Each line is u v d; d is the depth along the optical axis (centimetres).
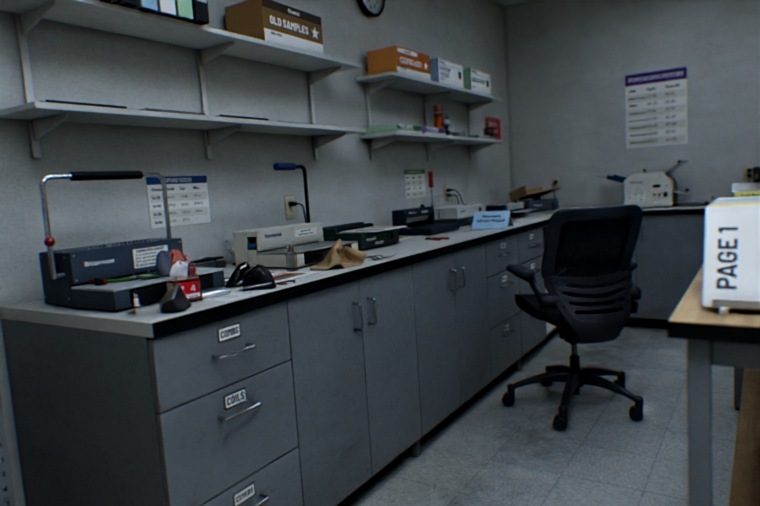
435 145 419.1
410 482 242.7
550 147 540.0
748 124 457.4
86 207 211.4
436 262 274.6
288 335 189.6
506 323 348.9
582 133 523.6
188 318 155.3
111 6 191.3
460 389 296.5
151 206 233.4
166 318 150.8
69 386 170.5
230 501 169.2
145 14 201.7
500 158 540.5
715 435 266.9
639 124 498.0
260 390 179.1
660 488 225.7
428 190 425.5
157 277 178.8
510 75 551.6
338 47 335.6
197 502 159.4
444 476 245.8
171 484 152.4
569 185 535.1
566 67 524.0
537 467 248.2
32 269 195.9
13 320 183.3
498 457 259.5
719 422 280.1
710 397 116.6
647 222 439.1
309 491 198.5
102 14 196.1
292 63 289.2
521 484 235.3
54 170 201.9
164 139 238.7
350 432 218.0
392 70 345.3
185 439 156.0
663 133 489.2
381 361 235.5
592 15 507.4
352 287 218.9
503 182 546.8
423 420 264.5
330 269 223.8
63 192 204.5
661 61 483.8
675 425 280.0
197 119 220.3
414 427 257.8
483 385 320.7
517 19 541.8
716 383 330.4
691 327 113.7
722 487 223.5
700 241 422.1
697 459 118.9
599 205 523.4
